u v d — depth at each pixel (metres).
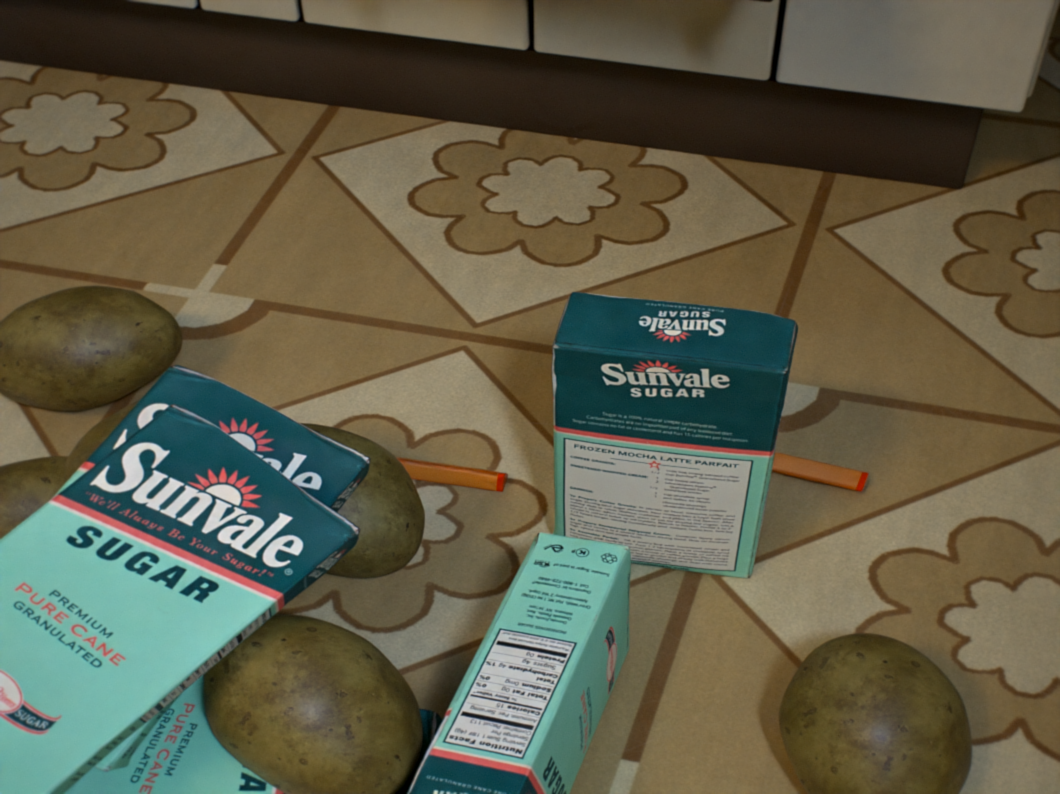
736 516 0.771
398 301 0.962
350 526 0.651
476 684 0.663
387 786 0.659
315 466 0.698
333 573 0.795
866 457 0.872
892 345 0.933
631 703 0.763
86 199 1.032
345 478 0.698
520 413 0.897
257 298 0.965
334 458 0.700
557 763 0.668
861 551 0.827
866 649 0.704
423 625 0.796
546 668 0.668
